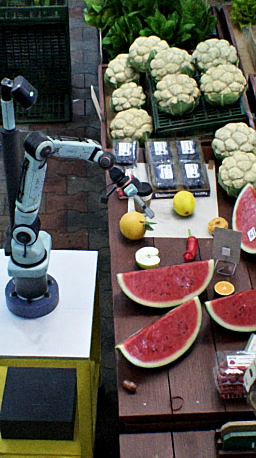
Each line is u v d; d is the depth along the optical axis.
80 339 2.793
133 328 2.659
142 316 2.696
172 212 3.067
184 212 3.012
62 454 3.073
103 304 3.926
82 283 2.982
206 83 3.340
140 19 4.192
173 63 3.473
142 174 3.229
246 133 3.198
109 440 3.384
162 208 3.083
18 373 3.209
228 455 2.330
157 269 2.692
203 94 3.362
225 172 3.062
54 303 2.877
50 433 3.091
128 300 2.747
